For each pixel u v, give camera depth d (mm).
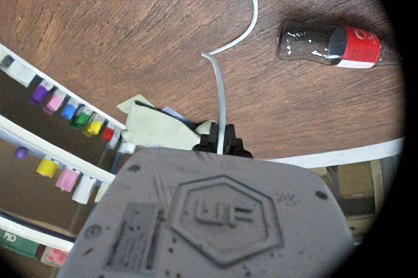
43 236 699
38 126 1115
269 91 416
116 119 719
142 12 344
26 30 454
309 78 360
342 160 558
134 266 50
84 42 441
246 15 301
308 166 640
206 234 61
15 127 740
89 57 479
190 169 92
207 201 75
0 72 1037
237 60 374
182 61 412
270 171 91
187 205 73
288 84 387
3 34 488
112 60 466
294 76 367
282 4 272
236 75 405
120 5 343
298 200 74
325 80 353
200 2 304
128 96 574
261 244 56
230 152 142
